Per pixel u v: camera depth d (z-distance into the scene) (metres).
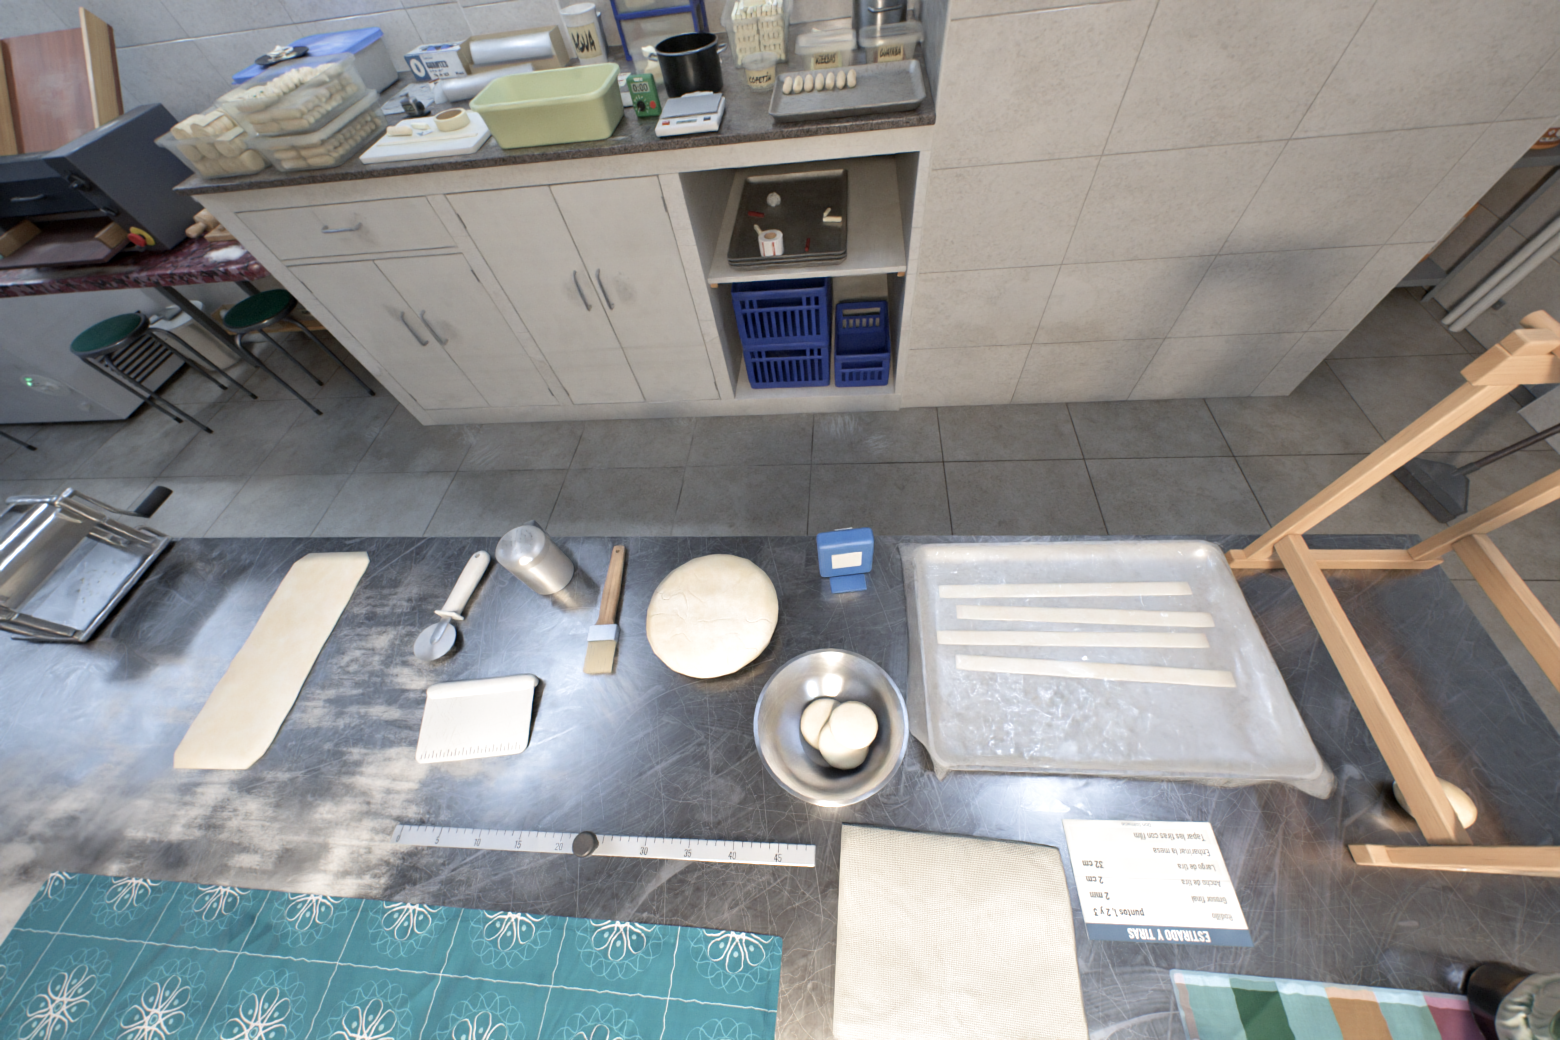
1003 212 1.425
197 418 2.525
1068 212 1.415
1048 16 1.089
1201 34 1.099
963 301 1.661
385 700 0.672
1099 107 1.215
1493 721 0.533
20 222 1.803
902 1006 0.457
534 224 1.516
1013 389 1.961
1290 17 1.069
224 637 0.751
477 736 0.628
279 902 0.555
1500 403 1.796
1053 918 0.476
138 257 1.820
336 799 0.610
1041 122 1.246
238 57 1.890
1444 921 0.455
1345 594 0.620
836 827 0.542
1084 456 1.854
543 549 0.674
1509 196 1.866
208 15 1.795
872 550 0.648
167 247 1.783
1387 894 0.469
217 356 2.691
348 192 1.467
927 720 0.566
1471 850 0.404
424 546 0.805
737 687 0.634
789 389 2.071
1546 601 1.425
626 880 0.535
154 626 0.775
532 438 2.202
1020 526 1.724
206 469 2.310
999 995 0.454
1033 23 1.099
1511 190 1.861
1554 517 1.553
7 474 2.437
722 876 0.528
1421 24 1.067
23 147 1.784
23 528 0.725
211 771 0.644
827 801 0.494
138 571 0.822
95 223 1.830
